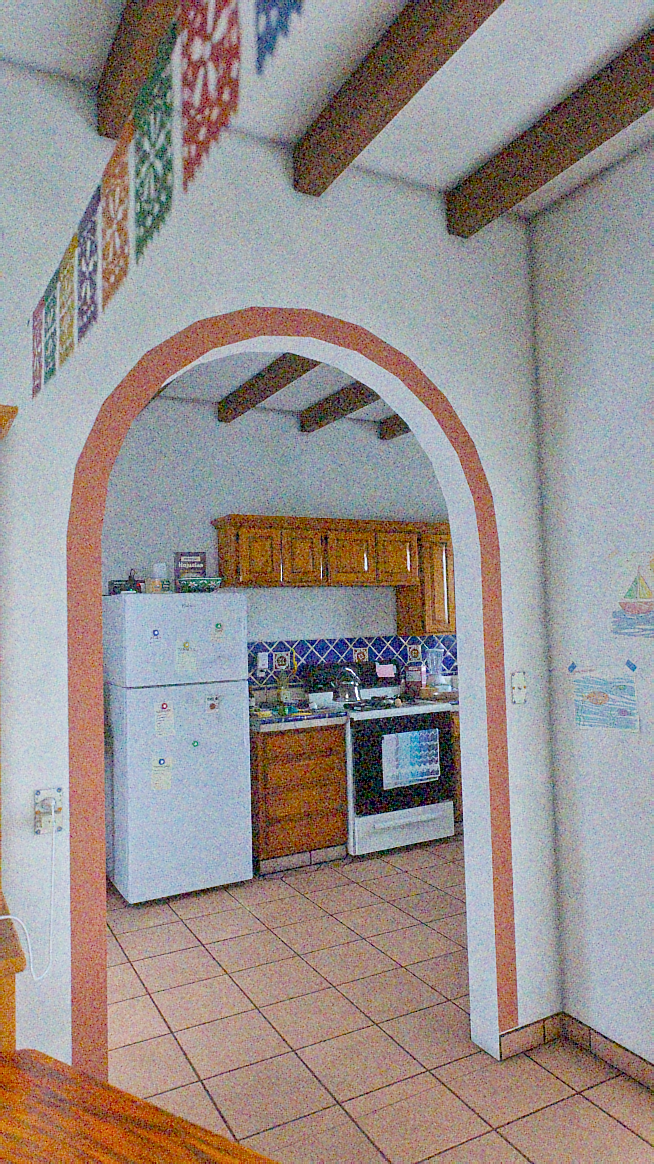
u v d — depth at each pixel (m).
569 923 2.714
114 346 2.092
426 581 5.549
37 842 1.925
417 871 4.519
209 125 0.745
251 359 4.353
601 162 2.529
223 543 5.044
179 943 3.605
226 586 4.996
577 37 1.973
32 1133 1.174
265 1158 1.105
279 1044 2.728
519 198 2.467
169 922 3.860
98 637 2.026
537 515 2.820
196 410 5.117
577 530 2.680
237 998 3.066
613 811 2.544
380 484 5.801
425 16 1.778
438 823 5.037
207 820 4.241
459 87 2.148
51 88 2.049
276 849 4.551
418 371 2.591
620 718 2.517
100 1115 1.212
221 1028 2.846
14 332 1.968
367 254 2.517
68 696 1.981
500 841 2.647
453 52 1.820
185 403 5.083
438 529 5.630
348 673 5.229
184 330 2.192
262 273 2.325
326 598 5.518
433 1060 2.603
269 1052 2.679
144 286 2.143
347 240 2.482
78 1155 1.122
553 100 2.214
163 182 0.882
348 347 2.460
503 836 2.654
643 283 2.439
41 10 1.838
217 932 3.719
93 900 1.982
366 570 5.316
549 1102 2.364
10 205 1.981
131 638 4.095
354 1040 2.739
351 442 5.697
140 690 4.102
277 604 5.326
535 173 2.329
